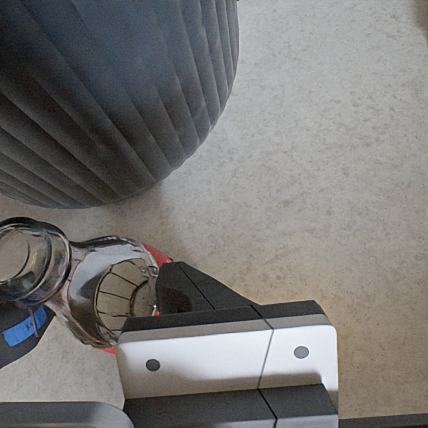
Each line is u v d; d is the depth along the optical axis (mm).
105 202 254
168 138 215
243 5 330
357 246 242
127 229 287
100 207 300
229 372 75
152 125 198
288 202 263
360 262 238
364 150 261
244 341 73
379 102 270
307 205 259
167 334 75
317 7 310
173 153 231
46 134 169
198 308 104
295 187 265
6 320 129
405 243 236
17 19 117
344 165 261
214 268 261
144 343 74
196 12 169
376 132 263
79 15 128
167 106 195
